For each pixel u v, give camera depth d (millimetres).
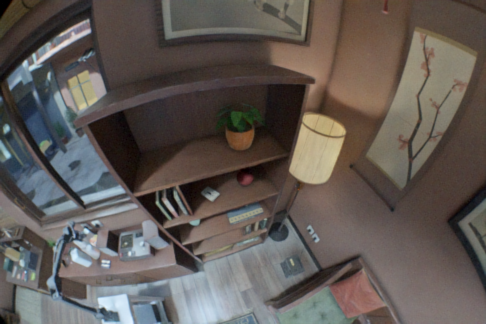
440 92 259
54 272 268
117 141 446
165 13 336
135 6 264
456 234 230
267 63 653
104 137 357
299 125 607
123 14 262
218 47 524
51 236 626
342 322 693
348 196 951
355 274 789
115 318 462
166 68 499
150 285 1204
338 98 829
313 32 586
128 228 1001
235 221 1077
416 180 461
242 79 382
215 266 1490
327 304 837
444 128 288
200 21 412
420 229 442
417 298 350
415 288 390
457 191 256
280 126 732
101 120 342
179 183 568
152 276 1012
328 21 548
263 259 1575
